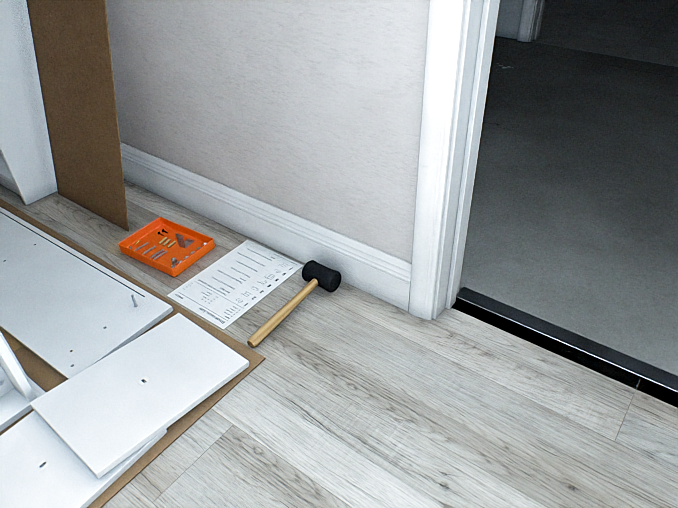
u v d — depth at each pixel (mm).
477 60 977
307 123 1244
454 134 1028
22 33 1587
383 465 1031
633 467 1016
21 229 1636
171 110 1539
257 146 1393
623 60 2682
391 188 1193
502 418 1105
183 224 1671
